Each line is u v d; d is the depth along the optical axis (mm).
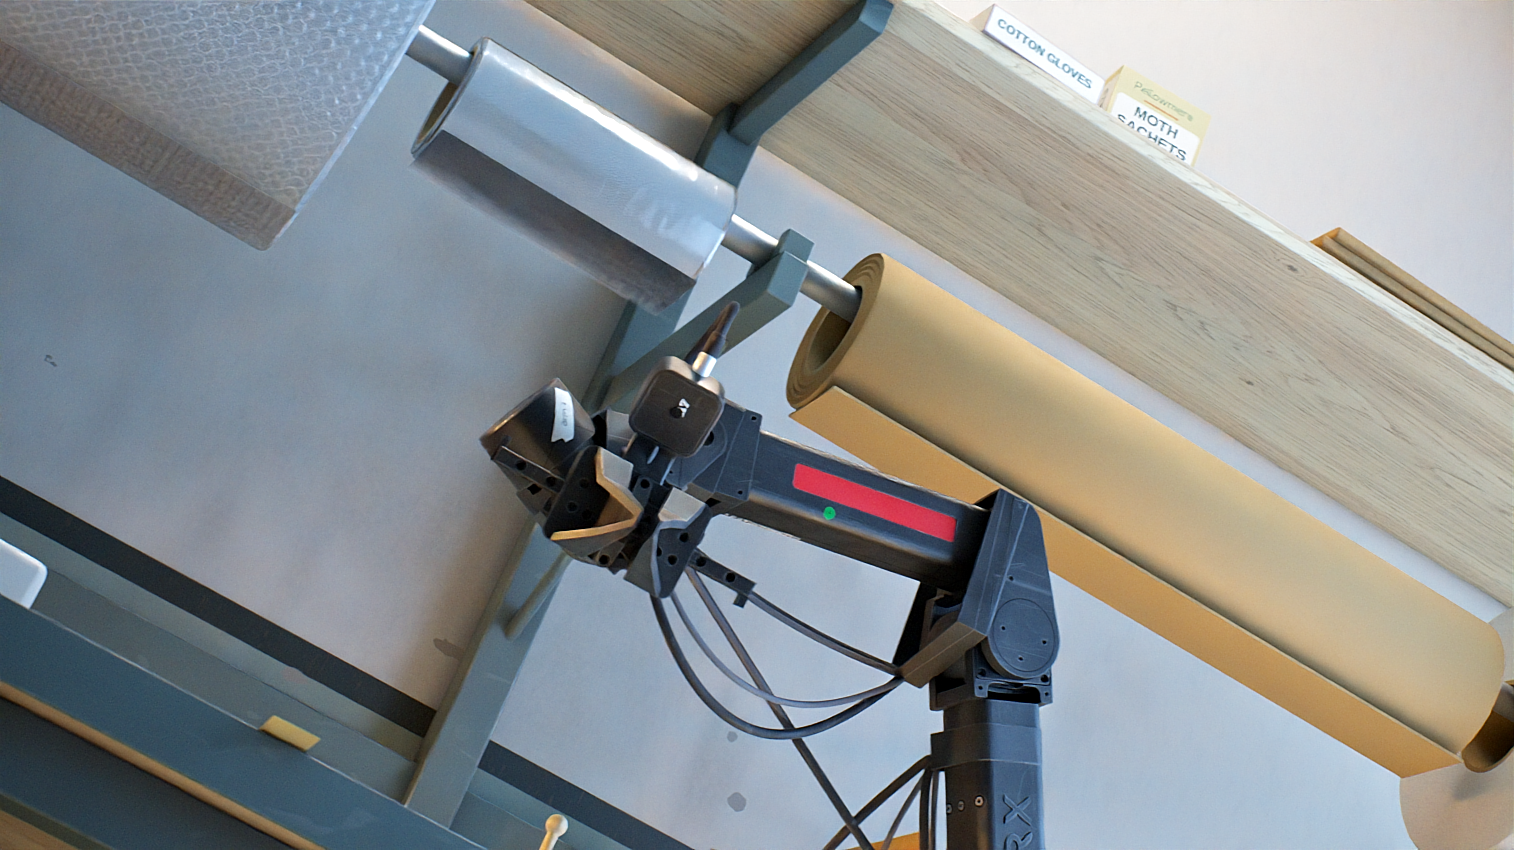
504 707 2176
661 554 1573
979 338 2018
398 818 1274
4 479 2058
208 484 2129
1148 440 2055
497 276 2306
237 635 2097
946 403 1996
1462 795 2183
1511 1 2982
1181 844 2416
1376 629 2091
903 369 1986
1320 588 2078
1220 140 2723
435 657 2164
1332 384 2449
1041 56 2249
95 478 2091
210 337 2172
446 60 1960
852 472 1748
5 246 2122
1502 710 2198
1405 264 2777
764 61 2346
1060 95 2243
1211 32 2768
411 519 2195
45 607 2006
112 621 2024
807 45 2303
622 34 2389
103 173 2179
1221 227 2308
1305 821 2485
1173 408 2580
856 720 2314
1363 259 2344
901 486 1763
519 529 2235
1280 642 2080
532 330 2303
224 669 2050
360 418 2206
